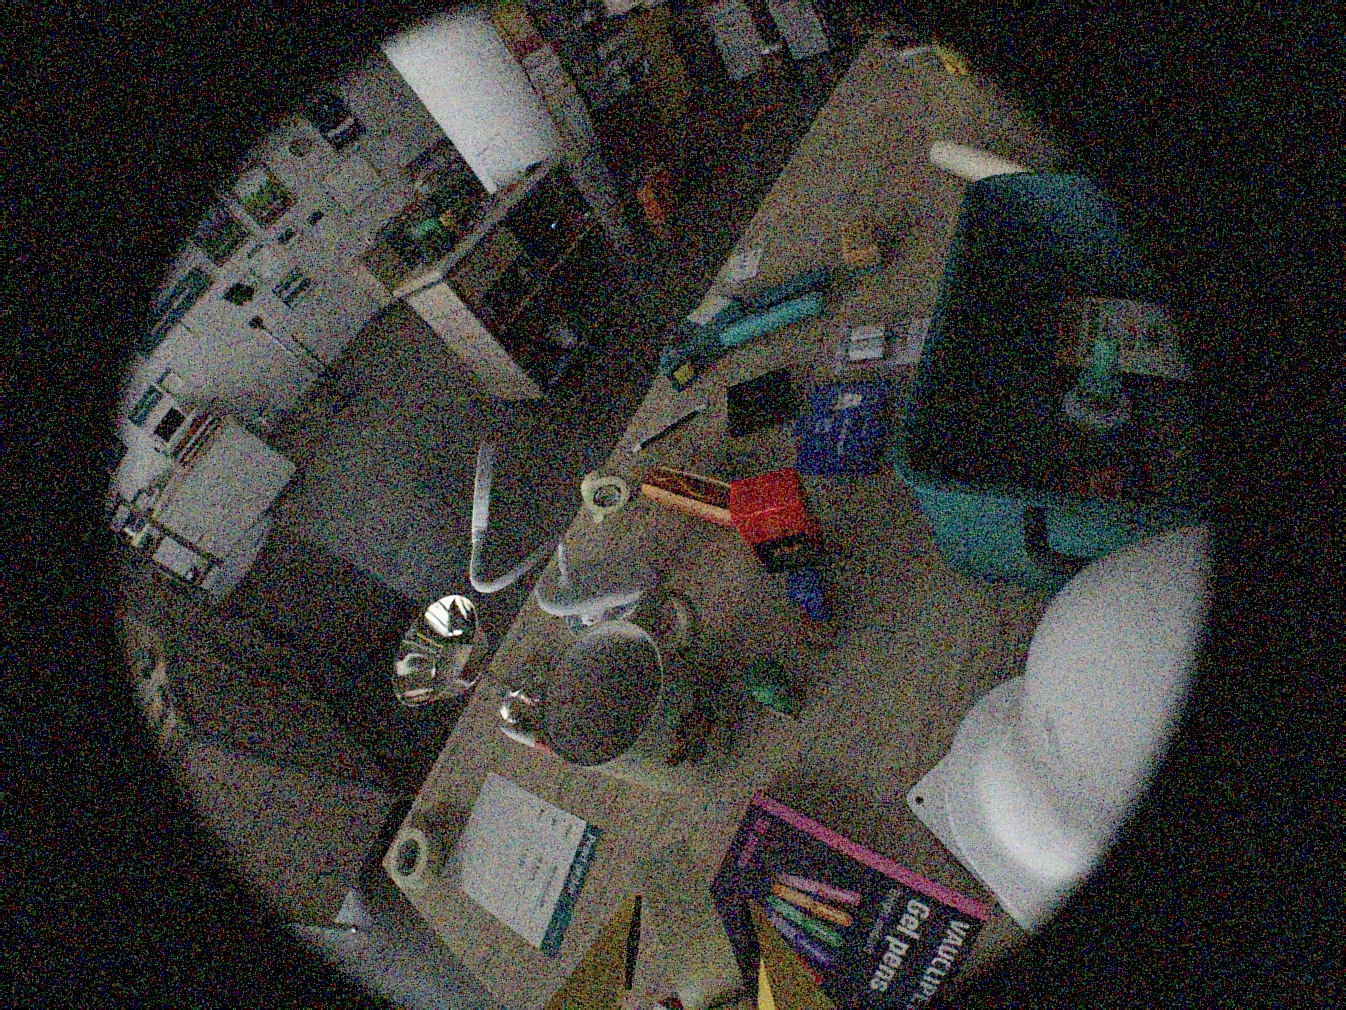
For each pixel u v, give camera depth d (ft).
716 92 19.209
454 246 7.212
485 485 1.224
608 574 1.569
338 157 20.734
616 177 13.294
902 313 1.797
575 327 9.166
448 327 8.182
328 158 20.376
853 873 0.906
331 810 4.625
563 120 10.079
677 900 0.446
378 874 5.154
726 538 1.598
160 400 16.932
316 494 13.383
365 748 6.461
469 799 1.491
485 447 1.273
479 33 8.455
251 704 5.095
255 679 6.024
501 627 6.515
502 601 6.803
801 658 1.263
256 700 5.319
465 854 1.381
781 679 1.040
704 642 1.423
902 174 2.384
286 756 4.373
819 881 0.925
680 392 2.177
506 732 1.538
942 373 1.086
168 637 5.123
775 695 1.036
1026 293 1.491
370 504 10.948
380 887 5.036
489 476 1.229
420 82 9.136
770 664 1.057
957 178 2.141
